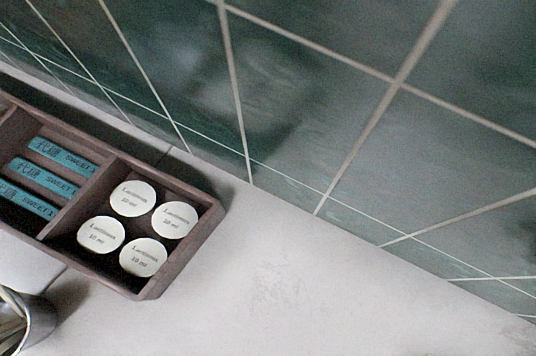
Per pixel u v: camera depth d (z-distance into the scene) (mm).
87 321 415
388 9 123
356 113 192
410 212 284
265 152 318
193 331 414
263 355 409
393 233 357
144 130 462
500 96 135
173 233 409
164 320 416
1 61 487
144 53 249
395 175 237
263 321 417
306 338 413
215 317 418
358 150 230
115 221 411
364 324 418
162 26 205
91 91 410
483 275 342
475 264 324
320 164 282
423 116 167
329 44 153
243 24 168
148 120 407
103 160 452
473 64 127
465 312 422
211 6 167
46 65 399
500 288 354
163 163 458
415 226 308
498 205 209
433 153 191
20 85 480
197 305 420
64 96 477
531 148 152
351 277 429
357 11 130
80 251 426
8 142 432
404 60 141
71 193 435
